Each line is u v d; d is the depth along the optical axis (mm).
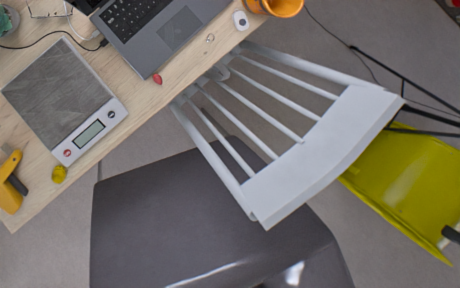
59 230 1261
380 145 1073
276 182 450
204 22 546
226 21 561
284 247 563
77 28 563
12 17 500
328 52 1284
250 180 483
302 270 593
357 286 1237
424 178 928
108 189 909
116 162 1272
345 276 551
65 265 1254
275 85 1280
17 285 1252
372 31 1286
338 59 1282
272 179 459
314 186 412
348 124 444
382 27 1286
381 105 425
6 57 562
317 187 412
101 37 562
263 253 565
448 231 857
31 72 527
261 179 472
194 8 547
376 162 1040
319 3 1294
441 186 901
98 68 559
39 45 563
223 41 559
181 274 576
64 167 551
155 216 734
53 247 1258
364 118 431
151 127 1277
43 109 523
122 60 559
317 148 454
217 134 622
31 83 526
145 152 1273
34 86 525
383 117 415
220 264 571
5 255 1259
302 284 595
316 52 1285
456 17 1271
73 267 1253
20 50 563
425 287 1234
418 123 1266
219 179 786
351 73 1279
